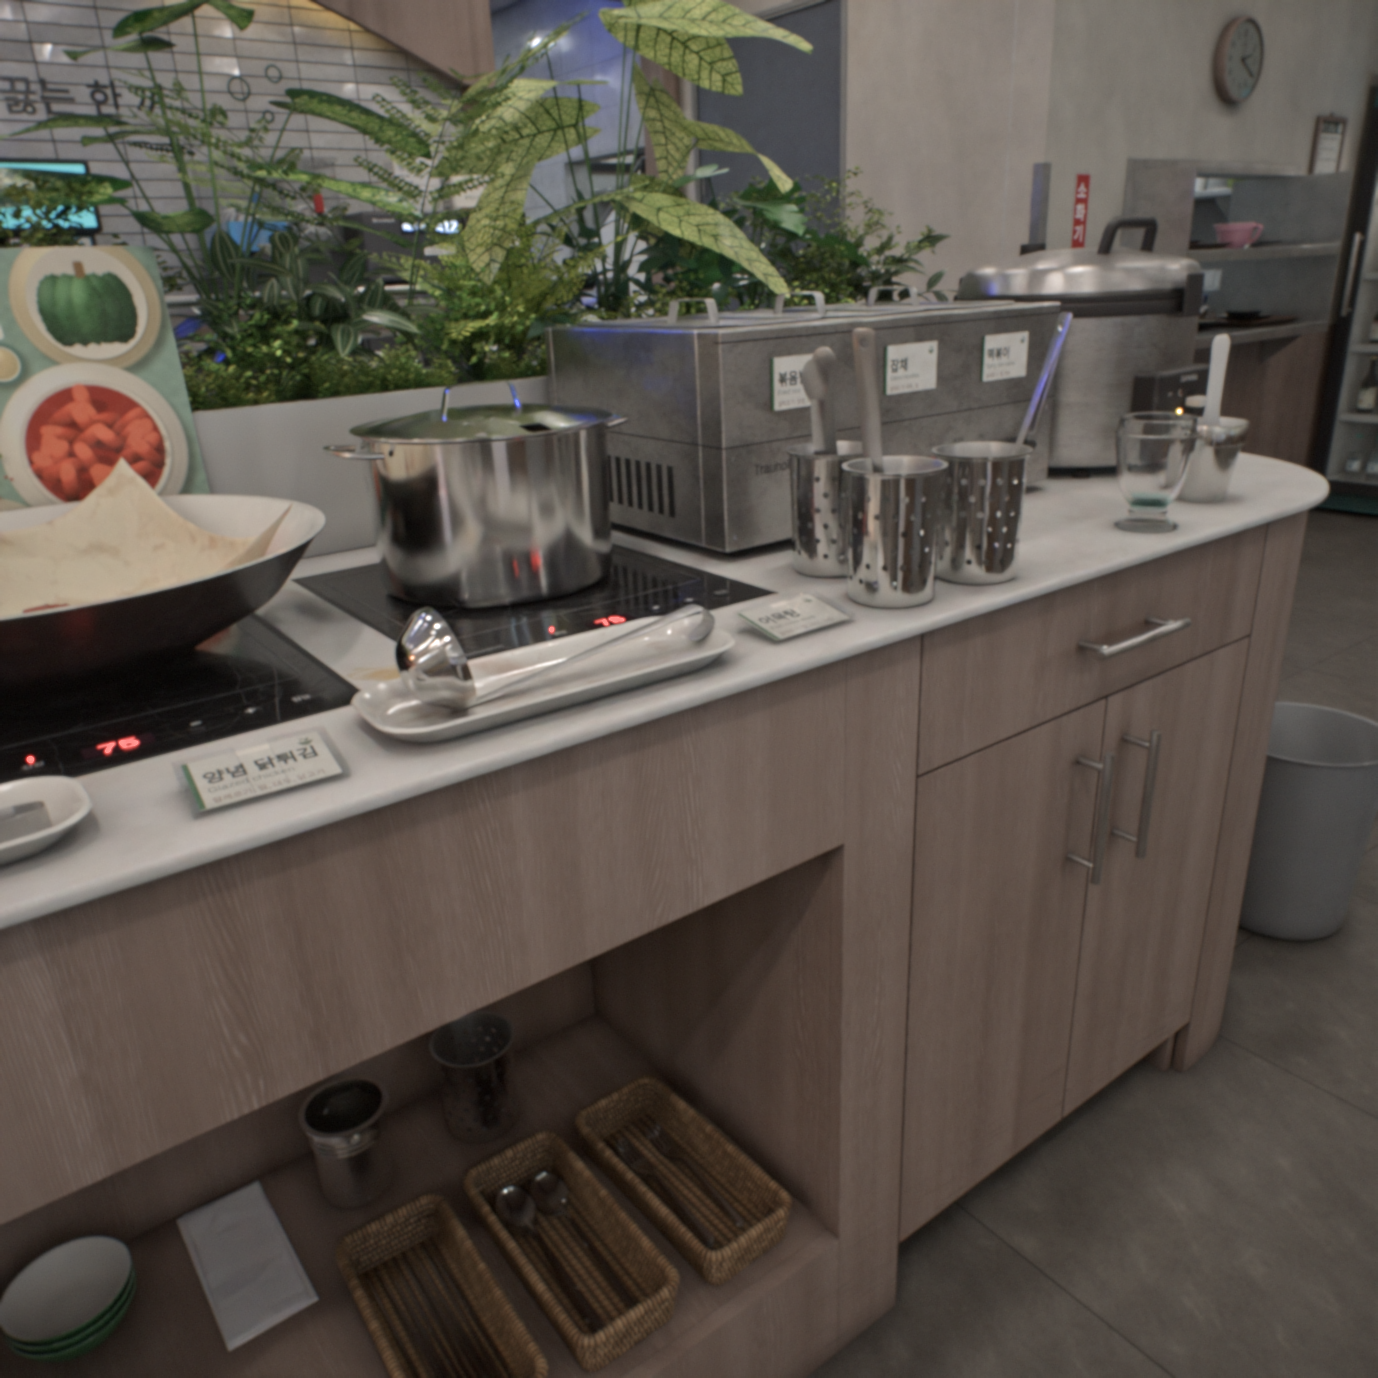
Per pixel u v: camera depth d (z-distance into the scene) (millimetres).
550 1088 1458
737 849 939
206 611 831
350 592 1159
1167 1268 1362
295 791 701
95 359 1127
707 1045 1347
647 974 1432
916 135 3889
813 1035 1150
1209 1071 1686
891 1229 1275
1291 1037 1751
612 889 864
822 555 1117
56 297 1097
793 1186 1264
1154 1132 1574
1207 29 3842
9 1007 613
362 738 780
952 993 1215
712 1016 1318
